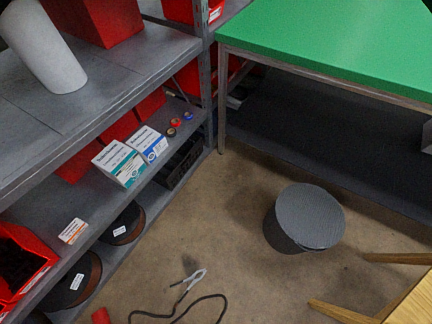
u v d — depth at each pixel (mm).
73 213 777
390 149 1176
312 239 797
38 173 463
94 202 801
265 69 1696
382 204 992
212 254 1085
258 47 689
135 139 882
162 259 1074
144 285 1009
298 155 1160
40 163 458
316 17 785
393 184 1051
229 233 1146
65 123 518
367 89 621
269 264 1055
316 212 858
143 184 872
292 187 922
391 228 1151
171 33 779
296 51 653
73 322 905
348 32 715
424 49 649
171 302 969
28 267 645
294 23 761
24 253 675
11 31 434
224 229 1158
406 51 642
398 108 1363
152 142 871
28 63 502
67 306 830
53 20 758
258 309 950
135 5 723
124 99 576
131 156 764
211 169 1382
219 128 1202
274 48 666
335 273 1029
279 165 1394
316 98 1432
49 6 703
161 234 1146
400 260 850
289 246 904
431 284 609
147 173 872
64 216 771
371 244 1105
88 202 801
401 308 584
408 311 580
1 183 423
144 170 881
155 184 1245
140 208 1111
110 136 896
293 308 951
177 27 833
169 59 678
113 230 994
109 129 873
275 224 895
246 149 1473
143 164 854
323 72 636
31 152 467
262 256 1077
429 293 598
